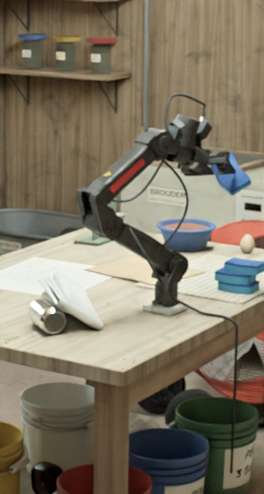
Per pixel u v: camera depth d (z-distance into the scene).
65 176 6.599
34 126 6.640
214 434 3.753
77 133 6.512
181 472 3.512
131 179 3.265
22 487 3.882
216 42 6.017
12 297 3.535
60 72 6.253
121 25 6.261
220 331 3.351
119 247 4.115
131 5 6.211
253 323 3.603
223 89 6.045
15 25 6.582
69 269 3.834
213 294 3.574
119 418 3.026
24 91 6.631
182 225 4.112
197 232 4.016
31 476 3.764
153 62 6.210
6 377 5.465
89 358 3.037
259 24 5.886
